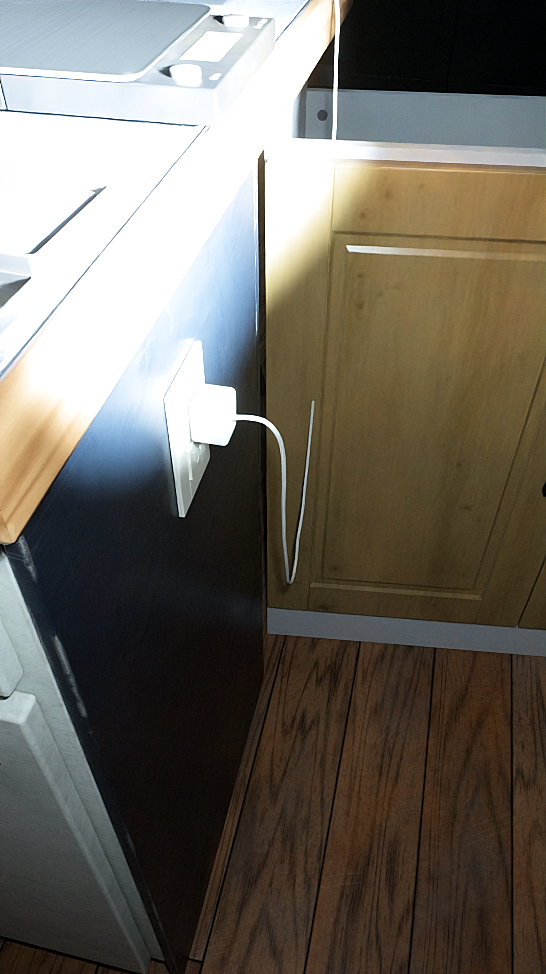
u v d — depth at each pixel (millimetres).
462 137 1080
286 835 1037
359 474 968
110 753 492
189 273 495
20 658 401
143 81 415
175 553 571
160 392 475
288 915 966
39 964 925
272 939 946
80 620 404
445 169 684
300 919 962
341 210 720
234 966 925
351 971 922
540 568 1070
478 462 934
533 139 1073
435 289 772
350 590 1140
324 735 1143
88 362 292
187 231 384
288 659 1239
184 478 544
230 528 760
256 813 1058
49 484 275
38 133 426
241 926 956
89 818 551
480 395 861
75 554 384
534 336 800
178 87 409
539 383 845
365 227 730
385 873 1003
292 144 698
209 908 971
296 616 1231
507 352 817
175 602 594
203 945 941
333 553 1085
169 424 498
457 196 700
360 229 732
